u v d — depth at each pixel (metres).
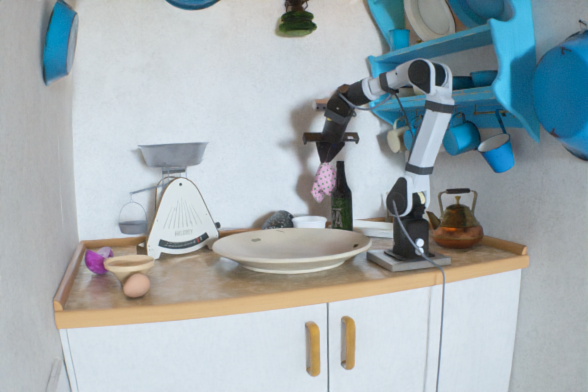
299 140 1.574
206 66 1.456
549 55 0.898
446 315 1.100
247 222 1.545
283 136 1.557
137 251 1.264
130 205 1.426
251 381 0.963
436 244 1.325
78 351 0.846
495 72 1.083
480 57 1.270
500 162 1.122
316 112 1.583
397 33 1.524
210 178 1.496
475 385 1.160
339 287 0.983
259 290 0.966
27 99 0.698
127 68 1.380
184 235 1.284
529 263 1.149
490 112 1.167
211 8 1.440
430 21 1.433
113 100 1.378
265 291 0.958
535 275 1.129
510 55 1.035
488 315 1.145
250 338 0.953
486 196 1.302
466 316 1.121
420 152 1.072
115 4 1.345
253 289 0.973
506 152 1.110
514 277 1.161
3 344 0.466
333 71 1.587
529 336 1.146
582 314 0.976
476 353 1.146
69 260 1.124
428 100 1.041
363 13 1.603
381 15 1.579
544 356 1.091
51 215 0.908
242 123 1.510
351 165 1.639
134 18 1.369
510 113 1.162
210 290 0.969
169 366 0.906
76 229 1.331
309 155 1.590
